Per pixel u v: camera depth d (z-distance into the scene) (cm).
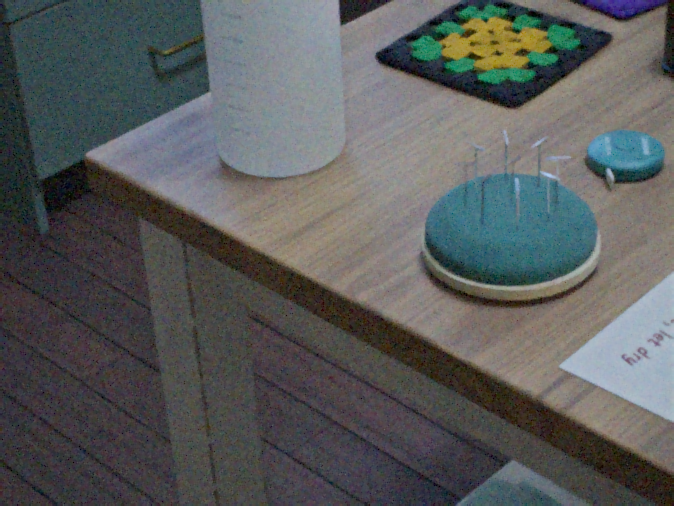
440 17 118.5
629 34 116.2
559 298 89.1
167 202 100.3
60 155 231.4
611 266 91.4
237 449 118.8
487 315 88.1
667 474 77.1
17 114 225.2
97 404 202.6
